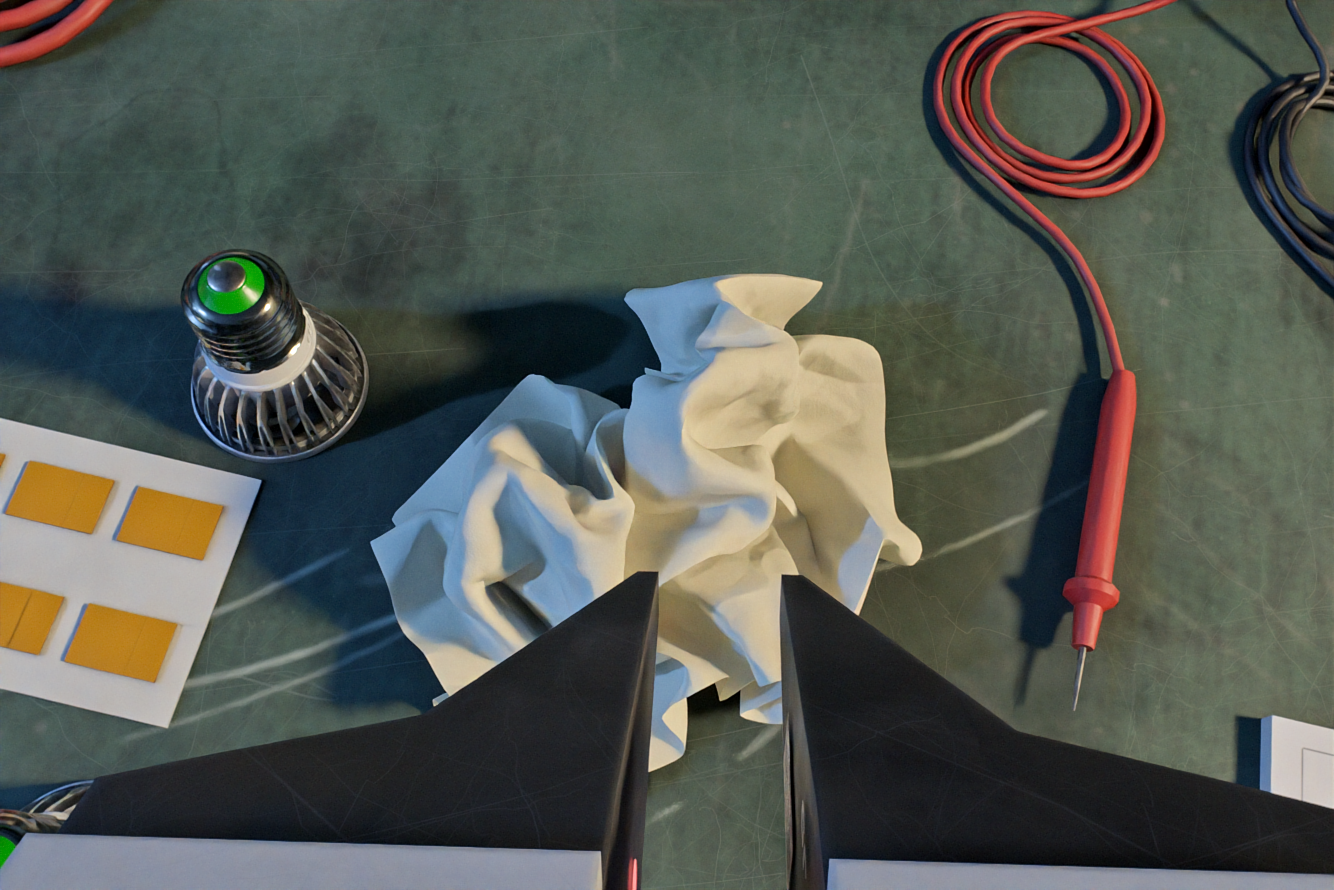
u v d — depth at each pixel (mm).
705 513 306
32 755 302
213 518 327
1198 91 420
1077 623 331
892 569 342
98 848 76
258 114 381
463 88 392
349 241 367
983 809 82
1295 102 414
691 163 389
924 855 78
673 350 337
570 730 94
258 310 292
